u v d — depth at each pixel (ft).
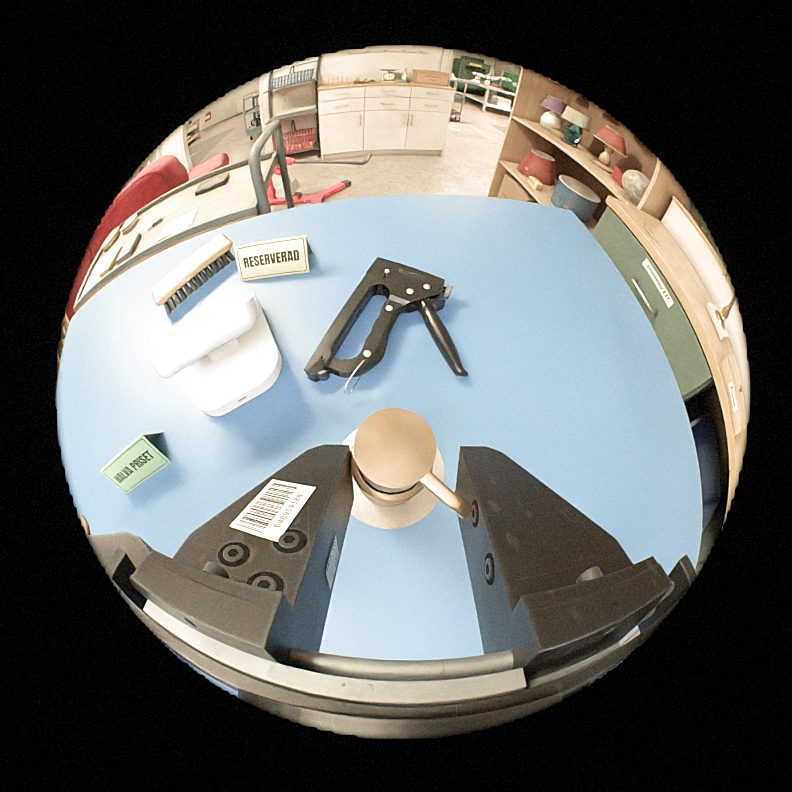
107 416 0.882
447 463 0.958
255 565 0.167
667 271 1.569
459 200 1.561
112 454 0.822
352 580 0.789
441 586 0.799
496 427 1.017
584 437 1.024
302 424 0.972
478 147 8.225
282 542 0.193
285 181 2.325
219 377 0.954
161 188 2.165
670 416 1.100
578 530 0.199
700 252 1.544
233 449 0.915
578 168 3.833
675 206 1.608
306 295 1.179
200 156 8.287
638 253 1.865
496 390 1.072
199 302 1.145
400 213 1.449
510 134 3.949
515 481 0.280
